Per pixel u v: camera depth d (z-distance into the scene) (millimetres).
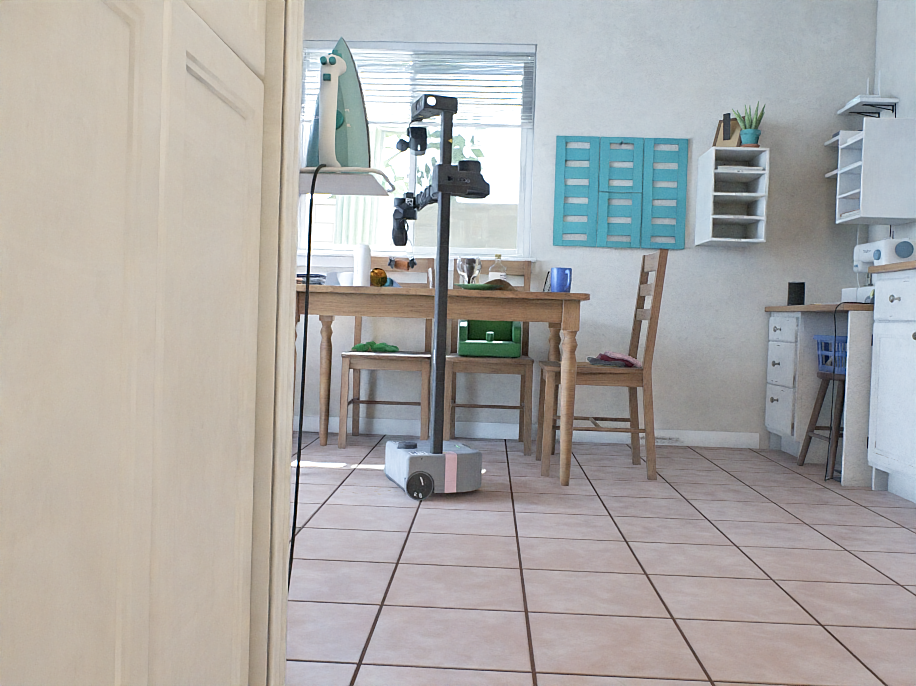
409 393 4557
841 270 4446
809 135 4438
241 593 1207
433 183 2984
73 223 703
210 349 1060
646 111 4471
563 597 1975
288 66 1254
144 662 862
